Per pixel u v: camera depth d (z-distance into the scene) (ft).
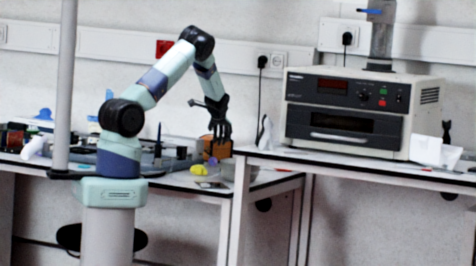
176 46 12.328
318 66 13.273
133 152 11.850
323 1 14.392
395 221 13.946
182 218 15.159
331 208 14.279
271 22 14.704
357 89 12.187
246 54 14.611
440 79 12.901
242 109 14.958
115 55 15.407
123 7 15.587
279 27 14.663
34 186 16.098
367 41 13.934
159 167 13.092
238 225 12.354
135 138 11.924
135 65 15.572
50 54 16.126
